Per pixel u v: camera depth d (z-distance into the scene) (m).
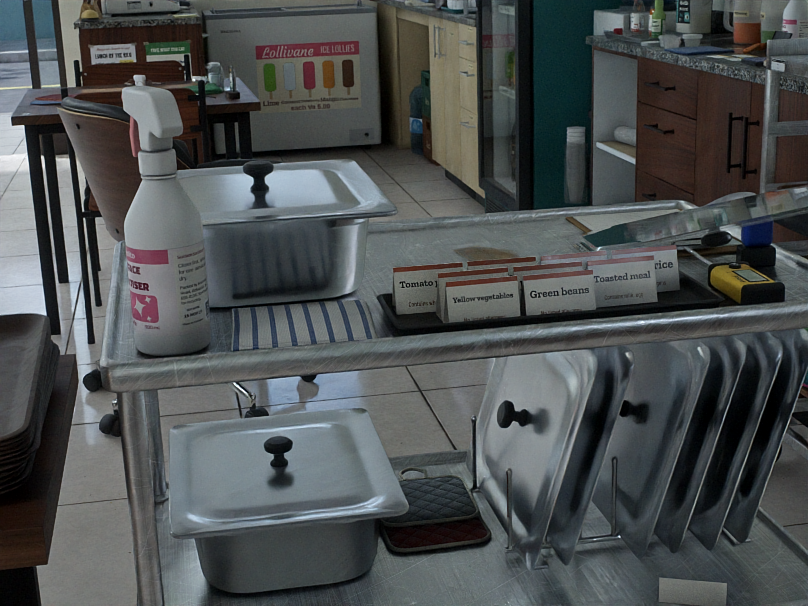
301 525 1.349
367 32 7.419
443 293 1.228
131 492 1.160
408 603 1.372
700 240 1.472
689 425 1.457
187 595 1.404
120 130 3.073
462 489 1.615
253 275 1.290
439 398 3.510
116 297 1.328
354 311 1.254
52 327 4.191
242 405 3.506
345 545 1.394
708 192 3.563
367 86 7.507
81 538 2.748
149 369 1.116
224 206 1.319
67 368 1.562
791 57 2.704
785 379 1.436
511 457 1.532
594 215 1.660
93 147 3.184
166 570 1.462
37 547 1.142
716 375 1.424
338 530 1.383
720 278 1.291
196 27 5.988
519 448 1.513
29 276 4.965
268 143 7.487
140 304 1.150
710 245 1.416
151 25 5.927
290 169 1.521
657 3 4.053
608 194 4.578
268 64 7.358
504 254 1.490
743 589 1.377
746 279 1.259
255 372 1.136
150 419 1.614
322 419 1.642
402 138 7.608
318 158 7.421
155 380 1.120
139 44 5.959
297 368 1.143
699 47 3.750
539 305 1.212
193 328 1.160
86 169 3.304
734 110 3.354
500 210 5.337
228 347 1.183
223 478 1.463
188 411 3.475
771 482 2.911
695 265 1.415
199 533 1.331
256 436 1.585
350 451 1.532
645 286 1.266
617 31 4.305
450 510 1.555
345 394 3.565
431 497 1.591
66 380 1.519
